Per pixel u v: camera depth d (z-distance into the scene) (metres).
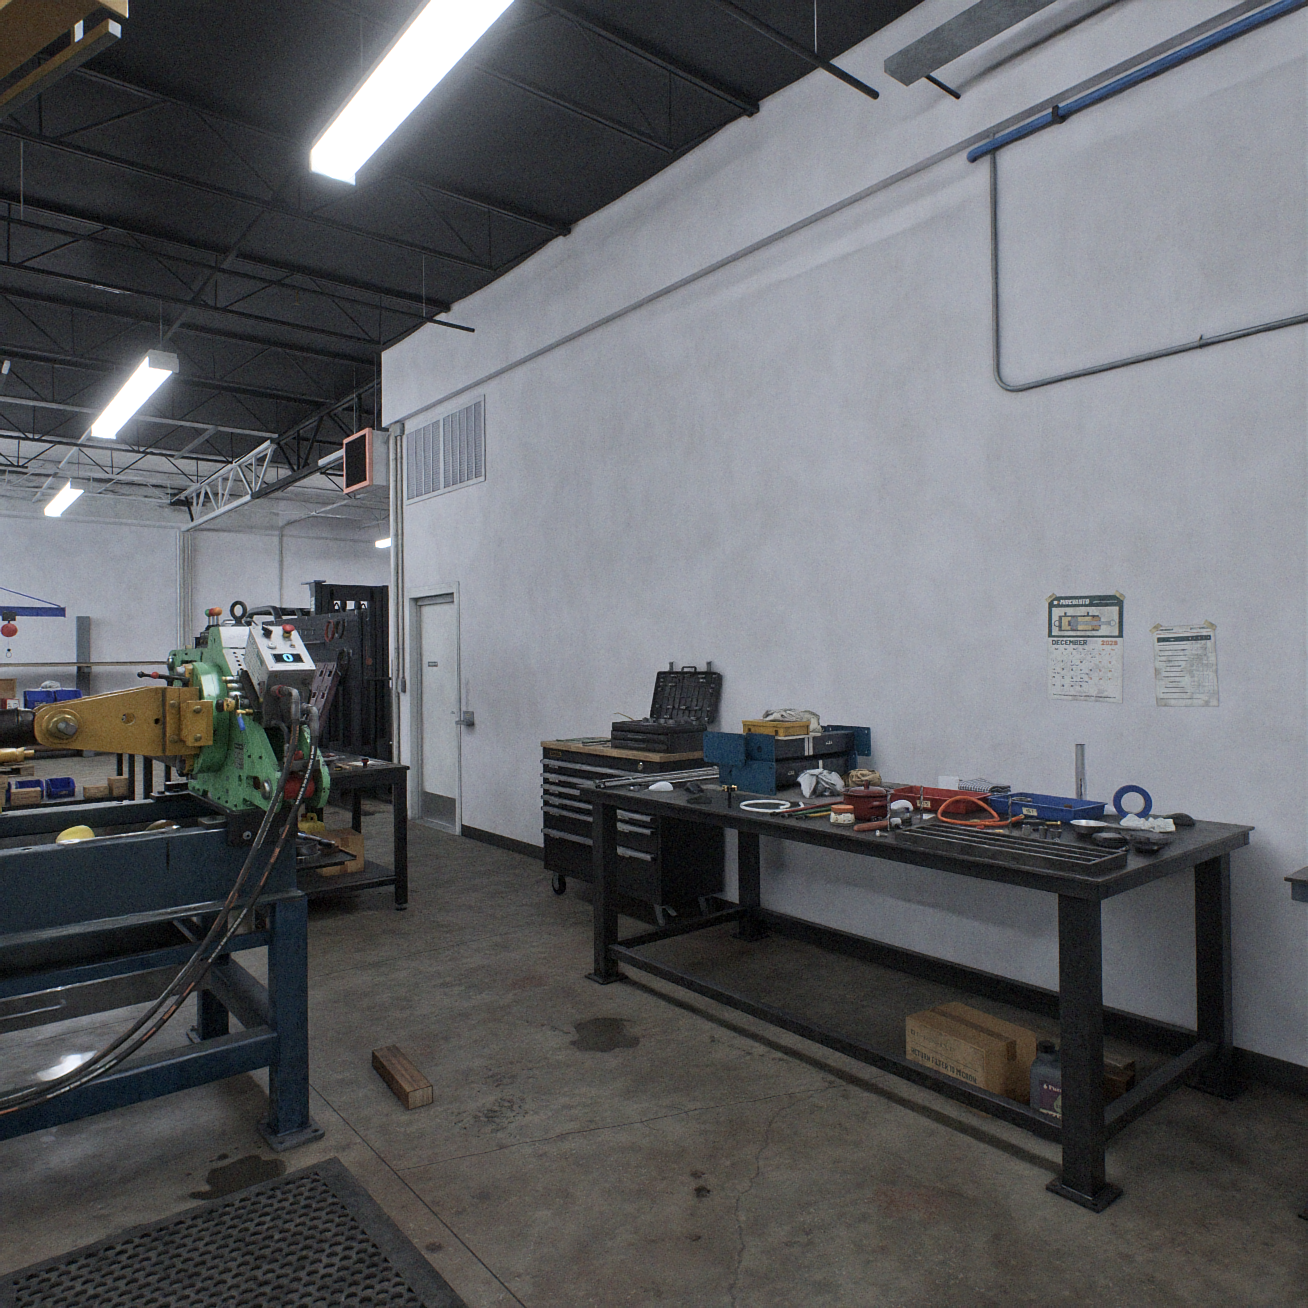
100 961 2.644
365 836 7.782
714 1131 2.908
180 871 2.791
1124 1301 2.129
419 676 8.581
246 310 7.653
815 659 4.748
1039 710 3.812
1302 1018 3.098
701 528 5.423
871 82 4.371
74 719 2.878
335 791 9.475
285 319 7.926
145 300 7.503
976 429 4.032
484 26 2.931
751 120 4.989
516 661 7.065
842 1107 3.052
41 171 5.505
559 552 6.597
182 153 5.339
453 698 8.098
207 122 4.902
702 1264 2.275
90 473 12.303
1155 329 3.455
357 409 9.864
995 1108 2.745
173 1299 2.156
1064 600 3.726
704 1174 2.668
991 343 3.975
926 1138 2.851
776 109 4.847
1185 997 3.381
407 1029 3.733
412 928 5.124
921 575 4.252
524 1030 3.709
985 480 3.999
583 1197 2.562
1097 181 3.621
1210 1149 2.770
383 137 3.550
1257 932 3.200
